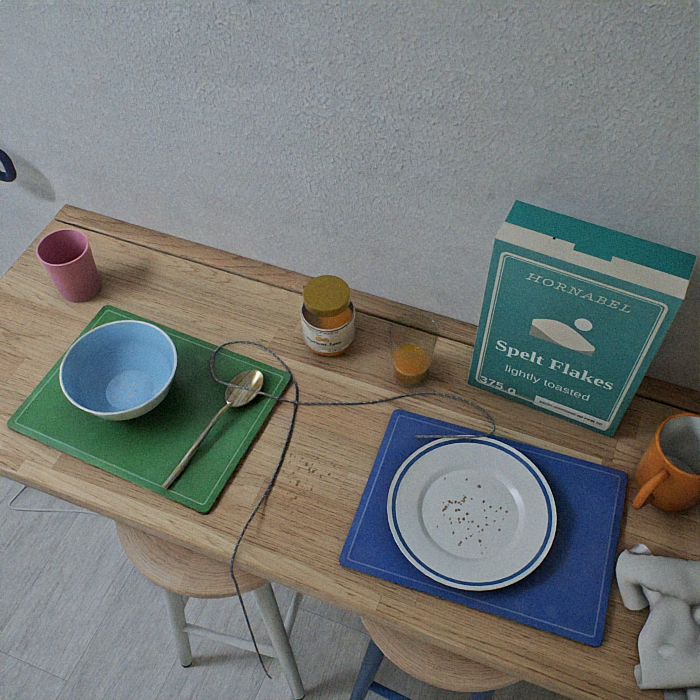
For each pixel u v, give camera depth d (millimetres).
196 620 1749
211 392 1002
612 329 822
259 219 1073
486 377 986
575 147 799
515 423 981
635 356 838
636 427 977
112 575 1810
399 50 787
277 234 1083
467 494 914
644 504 886
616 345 837
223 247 1153
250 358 1033
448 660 1073
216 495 919
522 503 902
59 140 1101
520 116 795
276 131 935
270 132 940
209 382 1011
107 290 1110
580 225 805
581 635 825
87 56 954
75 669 1688
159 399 946
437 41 764
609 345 842
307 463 950
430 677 1063
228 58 876
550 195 858
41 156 1145
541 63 741
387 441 960
